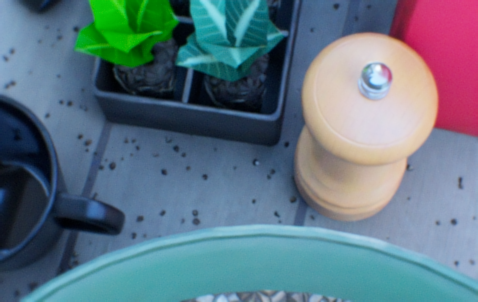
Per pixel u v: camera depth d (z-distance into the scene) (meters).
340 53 0.361
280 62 0.491
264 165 0.483
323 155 0.422
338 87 0.355
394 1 0.509
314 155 0.435
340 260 0.311
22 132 0.434
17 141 0.449
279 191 0.479
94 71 0.446
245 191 0.479
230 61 0.381
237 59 0.382
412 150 0.359
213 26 0.407
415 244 0.470
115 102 0.450
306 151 0.442
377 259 0.307
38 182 0.469
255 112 0.487
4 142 0.453
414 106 0.354
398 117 0.351
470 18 0.341
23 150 0.459
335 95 0.354
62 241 0.473
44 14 0.510
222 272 0.329
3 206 0.465
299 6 0.474
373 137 0.351
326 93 0.356
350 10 0.508
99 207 0.393
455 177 0.479
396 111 0.351
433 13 0.345
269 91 0.491
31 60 0.502
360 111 0.351
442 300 0.311
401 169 0.445
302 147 0.448
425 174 0.480
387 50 0.360
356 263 0.310
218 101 0.467
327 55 0.363
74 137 0.489
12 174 0.470
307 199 0.468
